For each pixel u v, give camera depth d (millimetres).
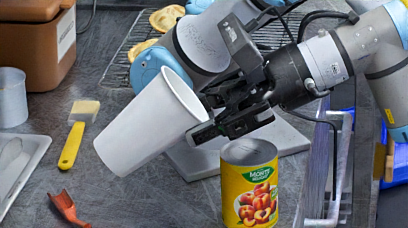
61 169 1580
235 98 1278
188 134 1270
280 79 1269
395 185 3233
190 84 1435
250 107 1251
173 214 1460
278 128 1642
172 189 1519
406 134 1301
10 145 1594
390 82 1283
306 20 1301
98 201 1497
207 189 1515
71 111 1725
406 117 1293
